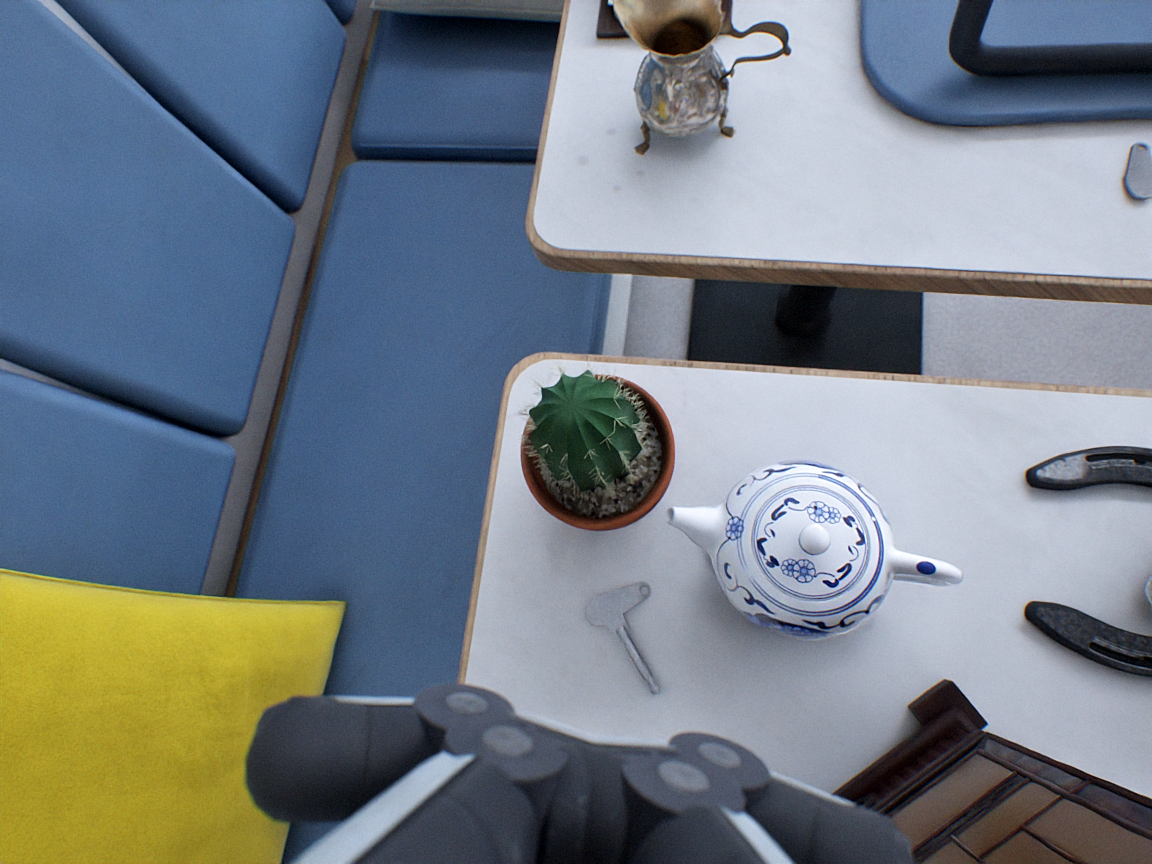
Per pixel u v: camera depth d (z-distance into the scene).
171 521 0.712
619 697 0.421
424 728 0.099
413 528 0.764
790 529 0.349
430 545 0.756
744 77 0.528
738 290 1.258
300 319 0.947
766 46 0.532
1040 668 0.390
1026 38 0.485
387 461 0.791
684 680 0.418
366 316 0.848
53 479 0.591
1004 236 0.461
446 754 0.091
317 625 0.695
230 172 0.761
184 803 0.563
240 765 0.605
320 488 0.795
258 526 0.797
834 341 1.204
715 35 0.433
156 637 0.562
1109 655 0.382
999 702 0.389
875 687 0.401
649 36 0.457
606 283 0.831
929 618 0.406
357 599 0.752
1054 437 0.422
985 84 0.481
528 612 0.444
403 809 0.076
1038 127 0.479
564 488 0.399
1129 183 0.453
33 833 0.483
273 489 0.804
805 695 0.405
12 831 0.475
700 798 0.092
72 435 0.605
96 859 0.511
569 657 0.432
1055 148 0.472
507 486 0.469
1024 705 0.386
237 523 0.865
